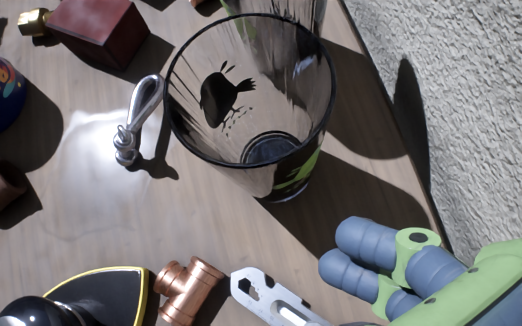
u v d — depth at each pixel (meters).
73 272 0.350
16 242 0.366
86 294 0.327
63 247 0.358
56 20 0.375
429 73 0.305
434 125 0.329
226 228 0.346
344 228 0.141
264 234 0.341
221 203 0.353
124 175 0.372
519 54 0.187
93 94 0.403
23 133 0.401
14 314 0.268
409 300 0.130
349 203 0.339
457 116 0.281
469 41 0.232
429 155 0.361
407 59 0.340
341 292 0.319
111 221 0.360
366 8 0.397
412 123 0.379
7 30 0.450
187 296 0.308
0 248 0.366
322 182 0.348
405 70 0.353
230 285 0.320
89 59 0.418
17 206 0.377
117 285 0.325
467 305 0.064
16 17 0.454
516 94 0.201
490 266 0.073
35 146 0.395
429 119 0.335
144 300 0.325
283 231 0.339
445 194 0.349
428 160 0.367
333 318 0.313
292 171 0.237
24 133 0.401
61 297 0.329
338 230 0.143
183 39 0.409
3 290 0.353
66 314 0.277
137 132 0.384
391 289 0.136
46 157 0.389
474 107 0.253
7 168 0.377
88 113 0.397
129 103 0.383
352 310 0.313
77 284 0.330
